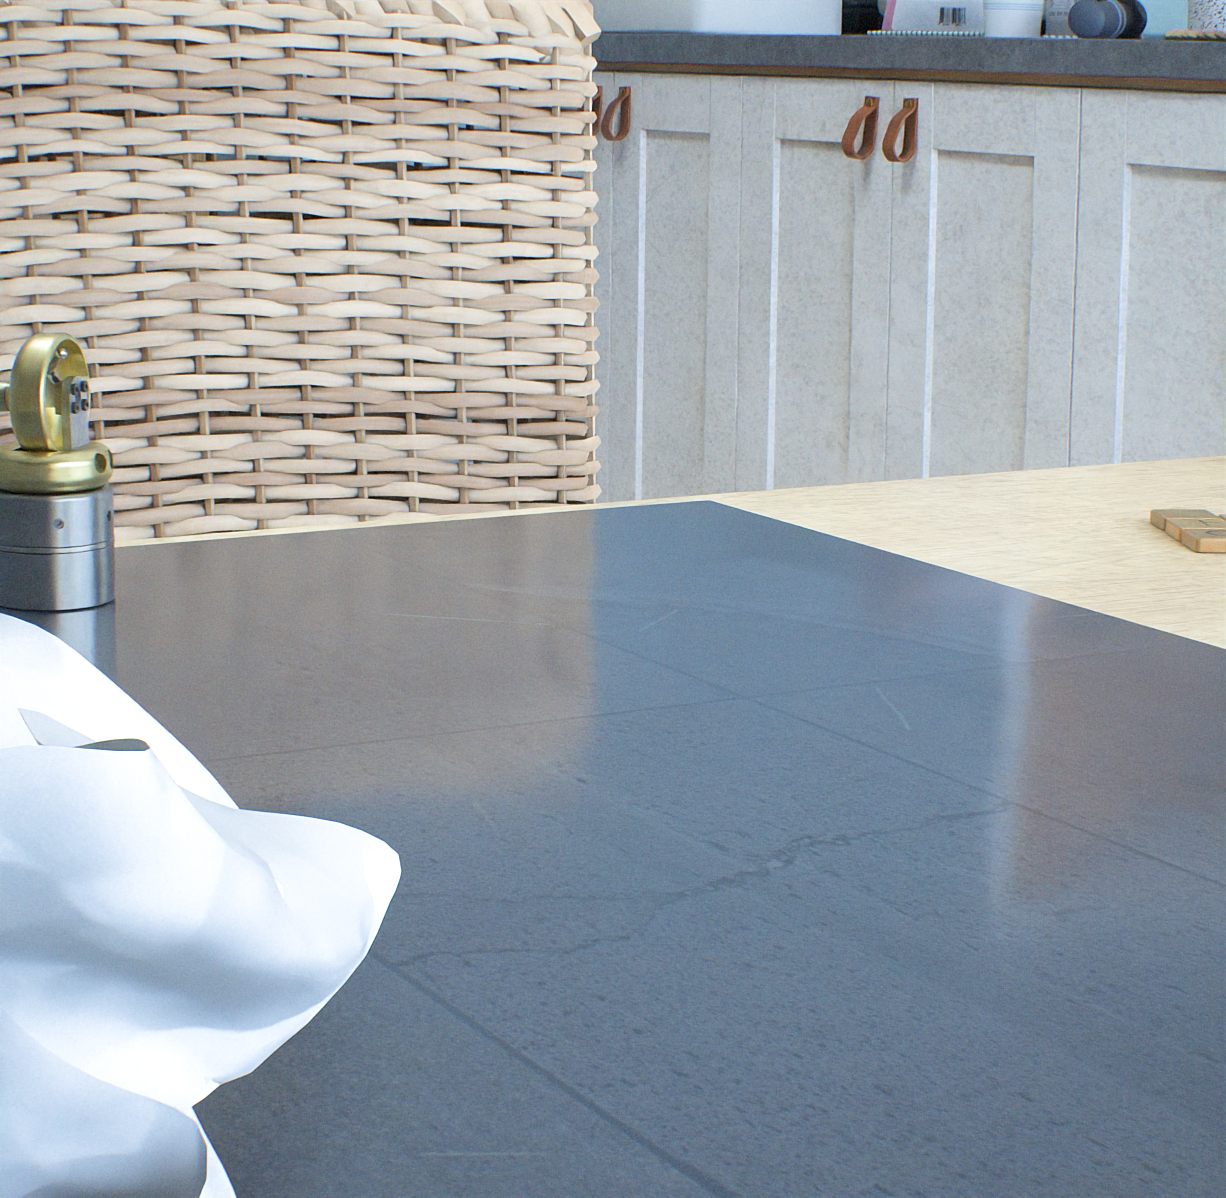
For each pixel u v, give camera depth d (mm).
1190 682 699
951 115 3028
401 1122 405
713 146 3474
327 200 1188
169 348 1157
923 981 471
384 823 563
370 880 352
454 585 813
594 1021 450
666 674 701
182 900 301
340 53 1192
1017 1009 457
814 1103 415
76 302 1138
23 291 1127
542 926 498
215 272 1168
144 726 370
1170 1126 406
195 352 1159
